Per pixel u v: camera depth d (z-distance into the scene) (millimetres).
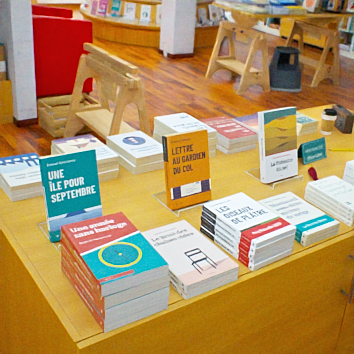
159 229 1370
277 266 1338
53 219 1320
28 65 3962
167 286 1125
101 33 7279
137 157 1718
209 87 5593
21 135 3951
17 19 3787
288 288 1409
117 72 3477
